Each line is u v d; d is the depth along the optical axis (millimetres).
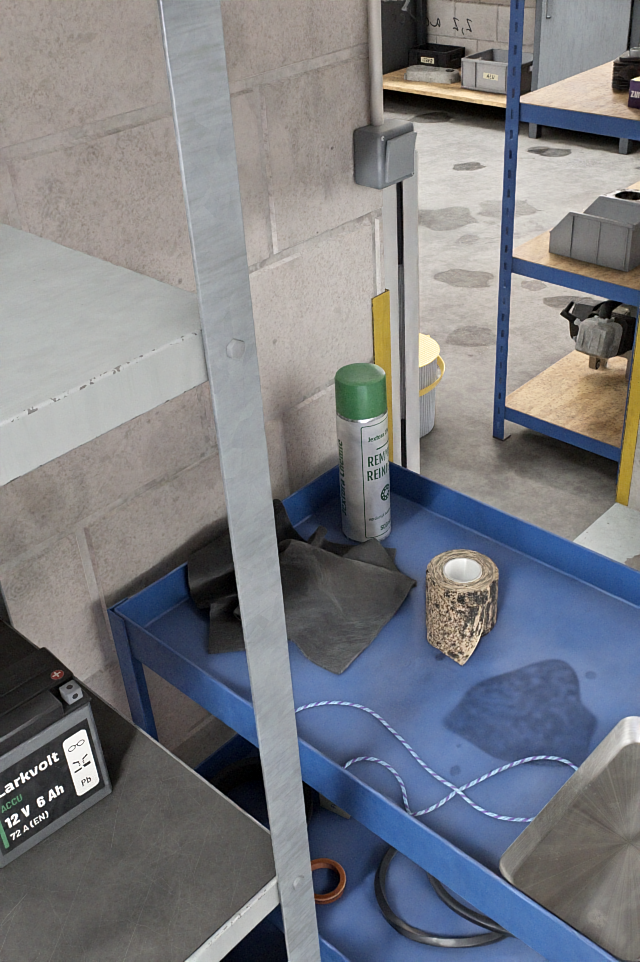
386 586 1226
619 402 2941
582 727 1053
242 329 553
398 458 2625
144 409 526
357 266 1360
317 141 1223
